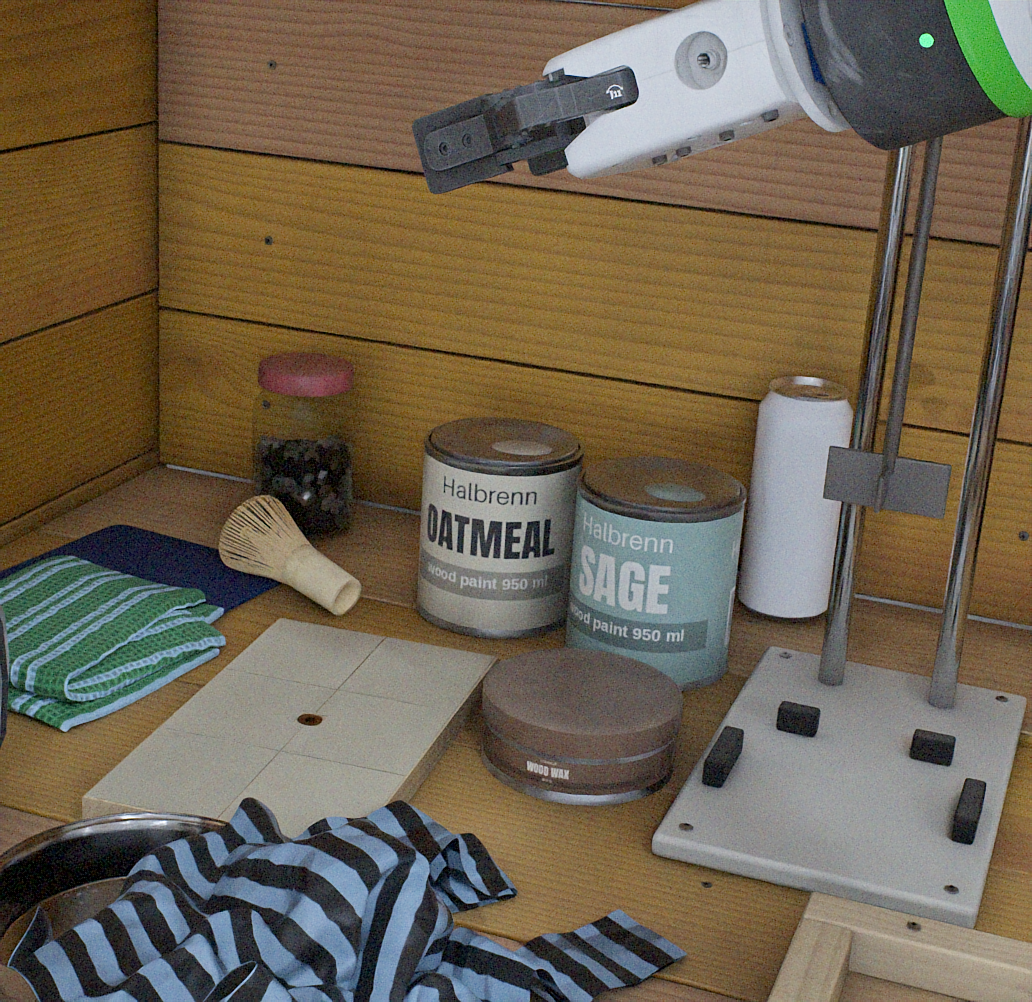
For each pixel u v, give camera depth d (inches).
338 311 55.31
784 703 42.24
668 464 46.94
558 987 31.59
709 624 45.07
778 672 45.41
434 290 53.98
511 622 47.56
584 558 45.12
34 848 33.49
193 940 29.26
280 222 55.09
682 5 48.92
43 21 49.24
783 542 48.96
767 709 43.33
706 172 50.03
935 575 51.21
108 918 30.18
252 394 57.26
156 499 56.10
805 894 36.50
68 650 42.75
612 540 44.22
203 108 54.84
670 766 40.67
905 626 50.25
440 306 54.06
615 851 37.63
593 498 44.38
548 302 52.82
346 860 30.32
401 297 54.42
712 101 26.08
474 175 28.85
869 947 32.55
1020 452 49.33
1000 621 51.71
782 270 50.12
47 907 33.48
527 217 52.26
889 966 32.53
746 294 50.68
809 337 50.42
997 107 25.02
